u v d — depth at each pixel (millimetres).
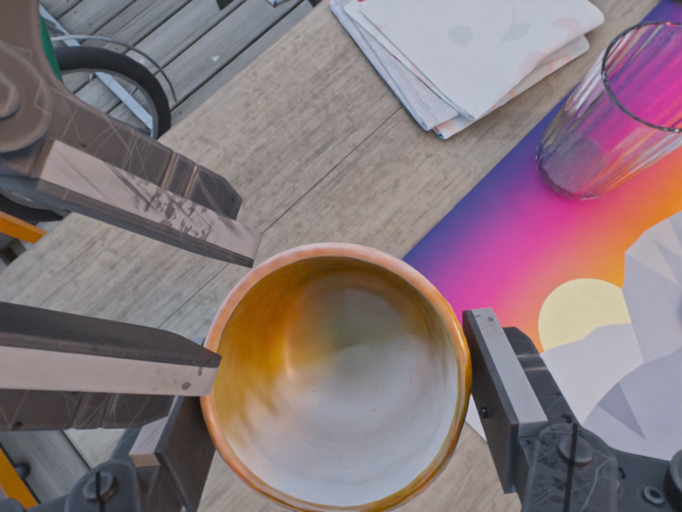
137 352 63
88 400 63
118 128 60
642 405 269
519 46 319
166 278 310
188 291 307
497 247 300
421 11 341
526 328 285
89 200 55
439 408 111
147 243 318
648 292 286
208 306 303
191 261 312
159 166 65
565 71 335
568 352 279
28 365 53
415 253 302
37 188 51
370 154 326
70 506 73
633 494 67
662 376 273
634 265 291
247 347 123
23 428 57
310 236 312
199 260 312
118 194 58
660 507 65
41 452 1111
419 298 120
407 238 308
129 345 64
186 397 95
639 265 291
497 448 89
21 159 52
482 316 103
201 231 68
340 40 353
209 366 73
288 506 94
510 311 288
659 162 309
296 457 116
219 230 71
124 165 61
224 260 81
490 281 294
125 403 67
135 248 317
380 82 341
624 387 272
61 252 319
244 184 325
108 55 922
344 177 322
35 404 57
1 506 75
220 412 101
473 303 291
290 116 338
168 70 1387
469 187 315
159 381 67
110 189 57
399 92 331
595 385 274
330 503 96
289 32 358
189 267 311
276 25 1409
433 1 342
